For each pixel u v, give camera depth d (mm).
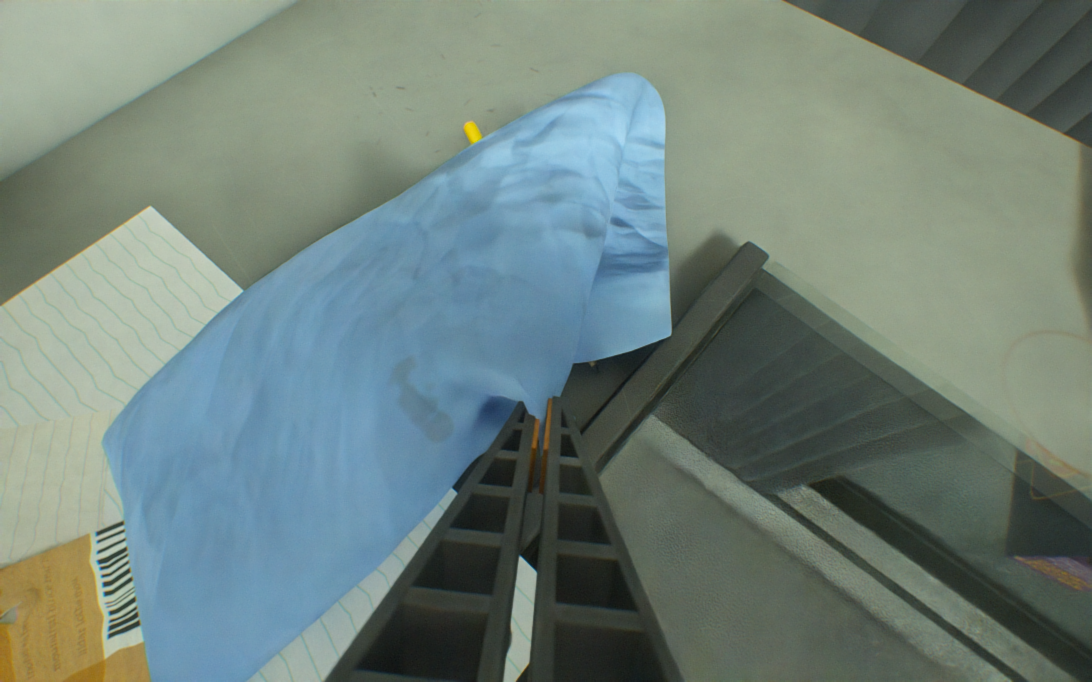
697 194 254
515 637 139
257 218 237
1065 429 209
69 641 162
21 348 205
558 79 285
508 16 306
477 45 294
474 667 67
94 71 249
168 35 265
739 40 305
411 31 297
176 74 275
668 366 185
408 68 284
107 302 215
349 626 153
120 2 241
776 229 247
